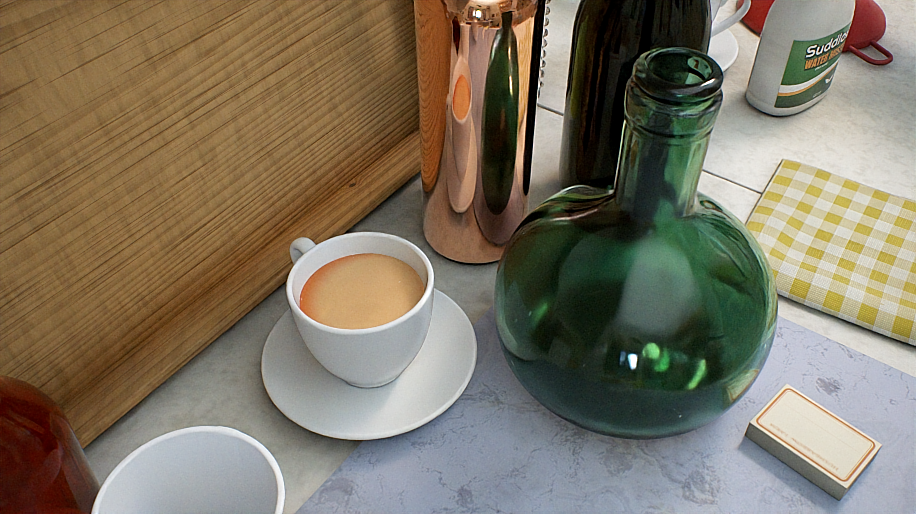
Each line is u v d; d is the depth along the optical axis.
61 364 0.522
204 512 0.442
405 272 0.531
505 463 0.506
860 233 0.646
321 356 0.502
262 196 0.615
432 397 0.525
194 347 0.547
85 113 0.502
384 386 0.537
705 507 0.487
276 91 0.606
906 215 0.659
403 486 0.495
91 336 0.533
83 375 0.535
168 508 0.428
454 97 0.529
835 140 0.736
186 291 0.581
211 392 0.545
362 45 0.661
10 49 0.463
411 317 0.487
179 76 0.545
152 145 0.540
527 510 0.485
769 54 0.727
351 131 0.670
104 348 0.542
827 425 0.510
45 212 0.496
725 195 0.683
